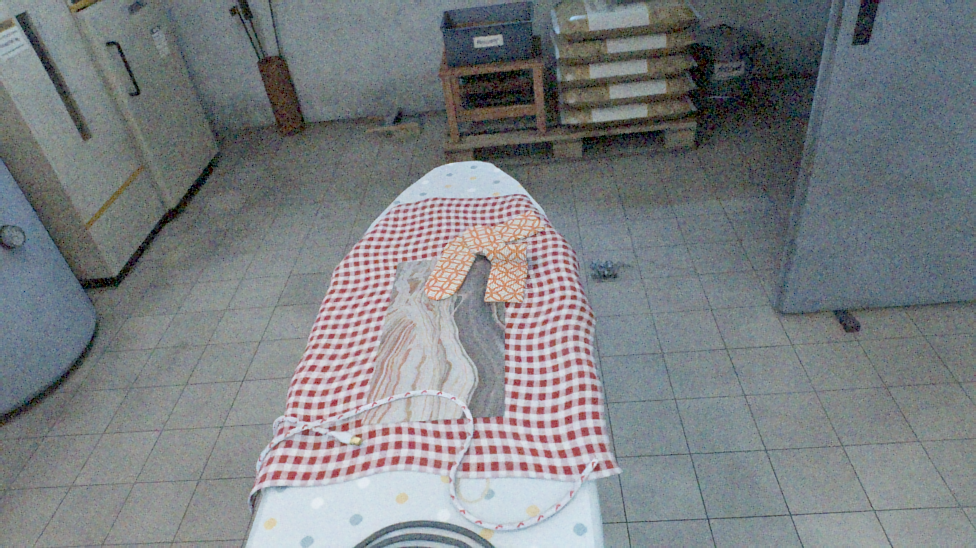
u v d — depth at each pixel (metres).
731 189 2.863
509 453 0.793
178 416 2.137
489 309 1.012
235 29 3.665
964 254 2.033
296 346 2.349
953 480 1.659
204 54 3.754
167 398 2.210
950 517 1.583
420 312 1.024
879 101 1.736
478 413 0.847
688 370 2.052
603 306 2.338
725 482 1.727
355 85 3.850
